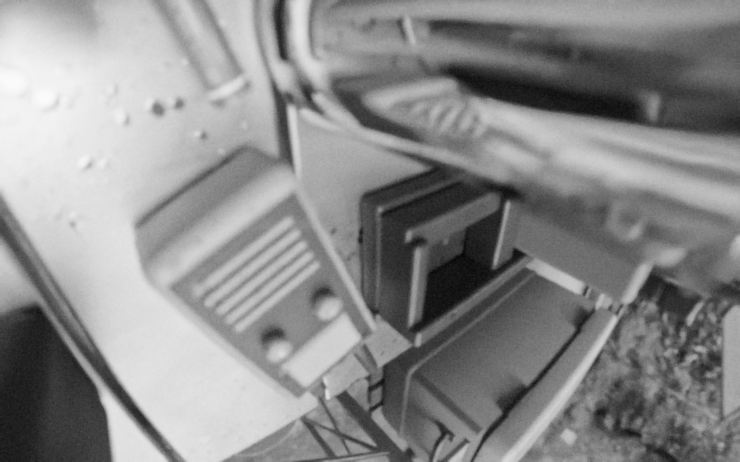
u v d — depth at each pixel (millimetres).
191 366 149
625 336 17119
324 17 79
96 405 108
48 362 84
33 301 96
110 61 86
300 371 141
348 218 173
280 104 133
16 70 74
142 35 88
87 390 105
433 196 178
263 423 200
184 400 154
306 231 115
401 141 91
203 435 172
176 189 115
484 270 213
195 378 153
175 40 88
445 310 185
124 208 106
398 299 174
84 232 100
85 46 80
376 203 165
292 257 115
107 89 88
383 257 172
